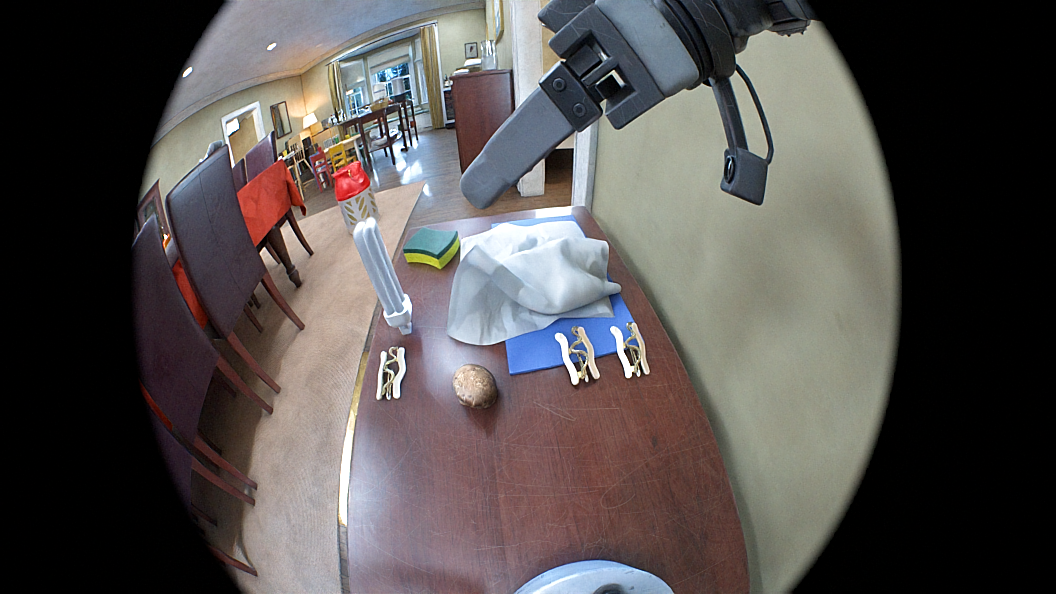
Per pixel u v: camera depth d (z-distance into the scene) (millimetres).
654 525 138
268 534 248
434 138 4008
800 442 82
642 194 374
